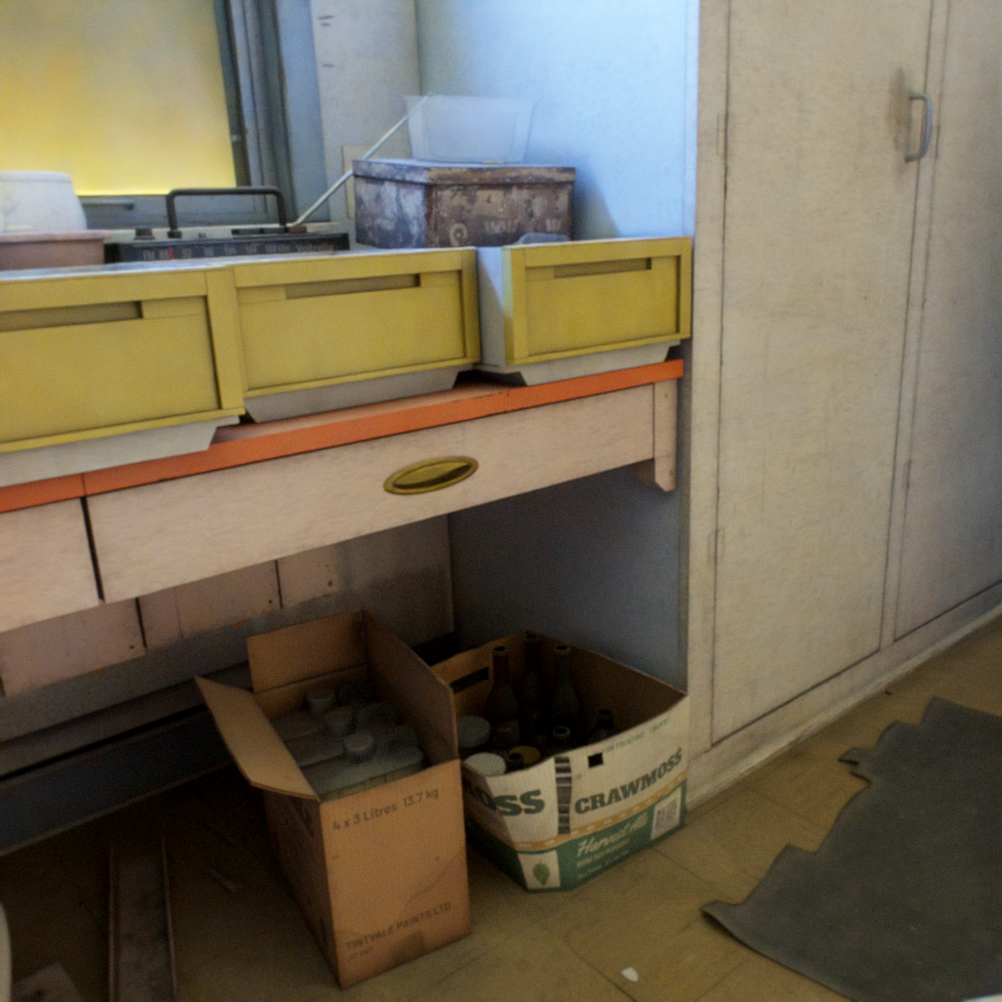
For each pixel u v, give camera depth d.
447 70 1.554
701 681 1.446
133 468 0.845
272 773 1.082
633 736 1.267
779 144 1.305
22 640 1.372
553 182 1.313
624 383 1.227
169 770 1.513
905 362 1.643
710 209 1.242
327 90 1.520
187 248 1.223
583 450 1.218
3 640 1.355
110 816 1.523
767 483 1.452
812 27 1.300
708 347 1.297
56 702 1.442
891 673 1.839
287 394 0.993
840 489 1.591
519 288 1.066
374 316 1.029
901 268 1.573
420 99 1.628
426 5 1.560
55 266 1.066
